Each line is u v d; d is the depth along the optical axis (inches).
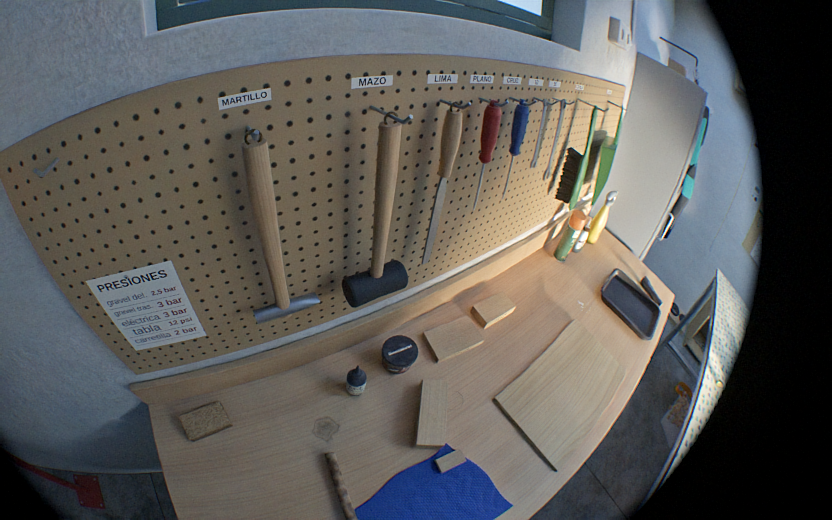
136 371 18.45
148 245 14.03
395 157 15.12
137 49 9.56
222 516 13.83
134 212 12.76
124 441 25.29
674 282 60.51
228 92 12.07
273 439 20.57
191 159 12.91
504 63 17.68
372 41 14.12
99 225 12.06
